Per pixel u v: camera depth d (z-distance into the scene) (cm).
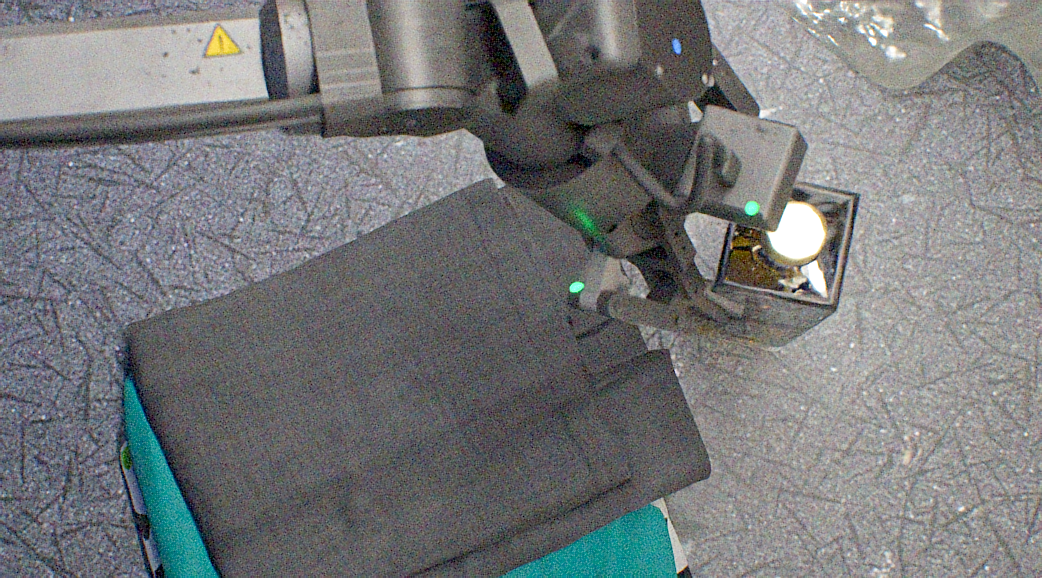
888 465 123.9
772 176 91.4
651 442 122.7
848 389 124.3
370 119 82.5
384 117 83.7
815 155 125.6
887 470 123.8
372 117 82.1
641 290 124.9
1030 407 124.2
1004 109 125.9
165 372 120.9
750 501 123.7
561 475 120.5
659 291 103.1
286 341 122.7
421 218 124.1
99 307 124.8
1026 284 124.9
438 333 121.9
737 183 91.8
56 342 124.6
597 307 98.5
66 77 81.7
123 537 123.5
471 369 120.8
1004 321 124.7
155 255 125.1
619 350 123.8
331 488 119.9
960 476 123.8
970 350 124.5
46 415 124.1
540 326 121.2
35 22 126.4
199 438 119.8
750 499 123.7
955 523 123.5
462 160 125.6
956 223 125.2
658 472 121.7
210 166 125.6
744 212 91.4
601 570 121.4
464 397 120.3
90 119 81.9
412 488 120.9
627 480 121.3
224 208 125.3
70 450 123.9
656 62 85.7
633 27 84.9
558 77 85.3
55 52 81.7
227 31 83.0
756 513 123.6
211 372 121.7
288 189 125.4
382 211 125.3
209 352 122.2
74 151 125.7
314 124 83.7
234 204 125.4
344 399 121.1
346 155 125.6
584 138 91.0
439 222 124.0
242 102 82.9
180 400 120.4
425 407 120.4
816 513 123.6
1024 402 124.2
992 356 124.5
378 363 121.7
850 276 124.9
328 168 125.6
